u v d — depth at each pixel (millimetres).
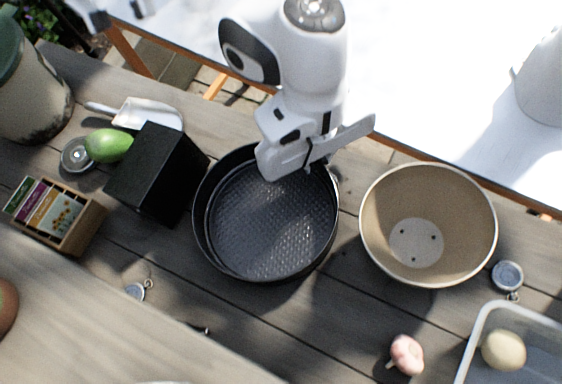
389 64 863
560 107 723
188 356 403
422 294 687
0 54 782
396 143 816
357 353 674
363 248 729
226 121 869
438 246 703
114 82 959
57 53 1021
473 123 787
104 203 855
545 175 732
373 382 656
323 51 483
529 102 760
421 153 797
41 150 930
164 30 1007
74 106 953
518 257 680
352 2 934
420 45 865
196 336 409
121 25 1081
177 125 885
